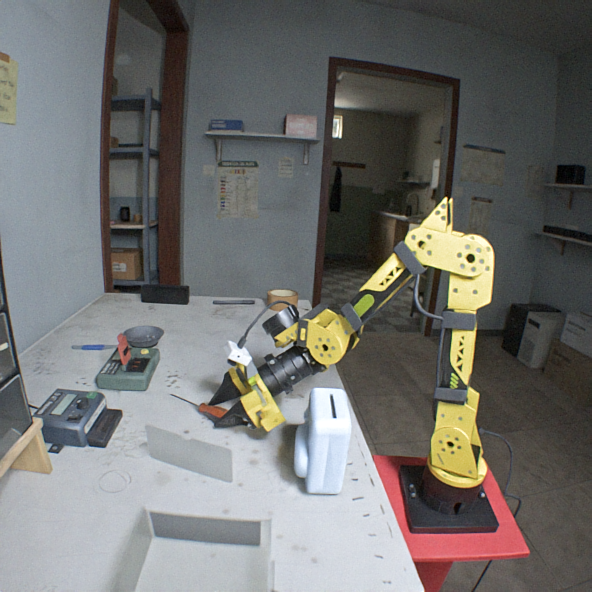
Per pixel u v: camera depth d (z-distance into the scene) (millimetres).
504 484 1377
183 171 2513
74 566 299
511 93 2566
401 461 627
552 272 2805
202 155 2542
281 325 596
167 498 417
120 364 678
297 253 2809
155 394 651
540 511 1204
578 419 1830
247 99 2456
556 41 2257
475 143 2670
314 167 2637
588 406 1956
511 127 2649
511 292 3069
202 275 2792
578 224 2488
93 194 1134
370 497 445
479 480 466
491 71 2506
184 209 2641
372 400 2067
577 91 2341
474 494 475
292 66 2411
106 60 1052
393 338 3018
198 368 766
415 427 1814
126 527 363
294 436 568
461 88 2536
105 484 422
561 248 2664
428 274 3051
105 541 338
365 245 6637
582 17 1805
